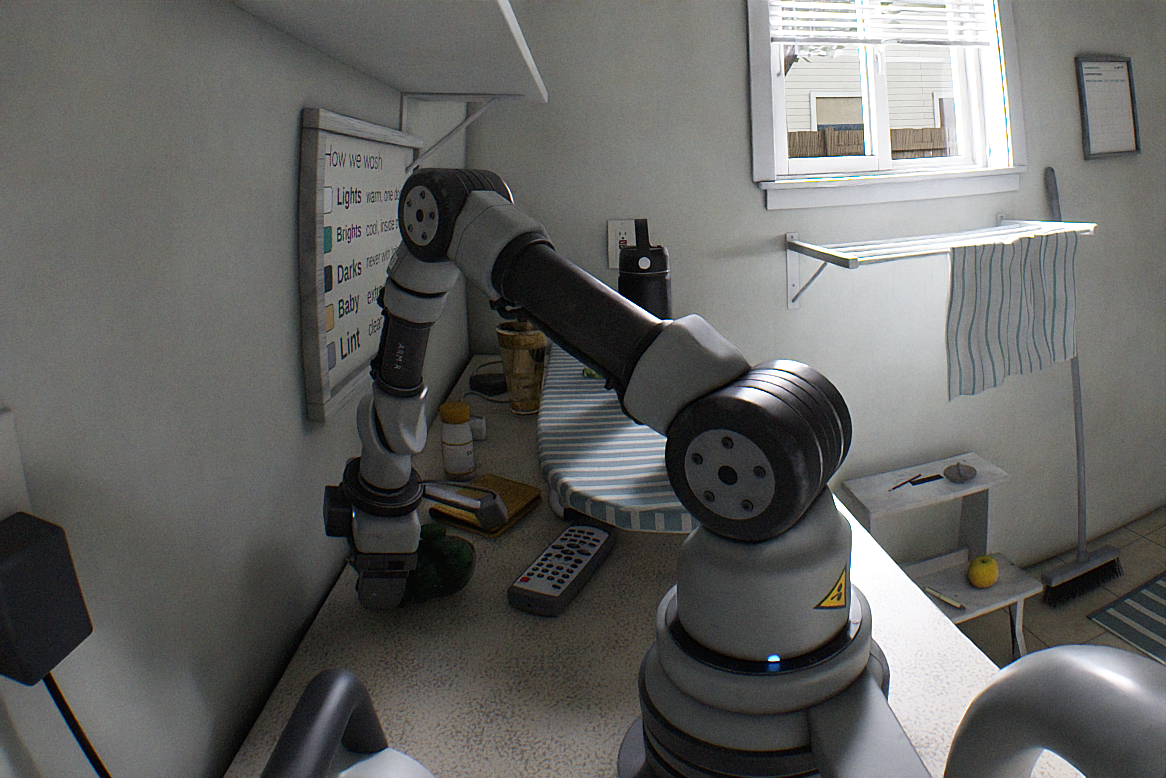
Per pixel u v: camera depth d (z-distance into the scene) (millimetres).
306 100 553
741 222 1507
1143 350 1659
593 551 526
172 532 241
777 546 241
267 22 470
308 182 529
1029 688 80
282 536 376
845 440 284
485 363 1229
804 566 235
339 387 539
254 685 251
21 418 155
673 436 270
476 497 622
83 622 120
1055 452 1532
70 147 228
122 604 172
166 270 306
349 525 389
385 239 761
